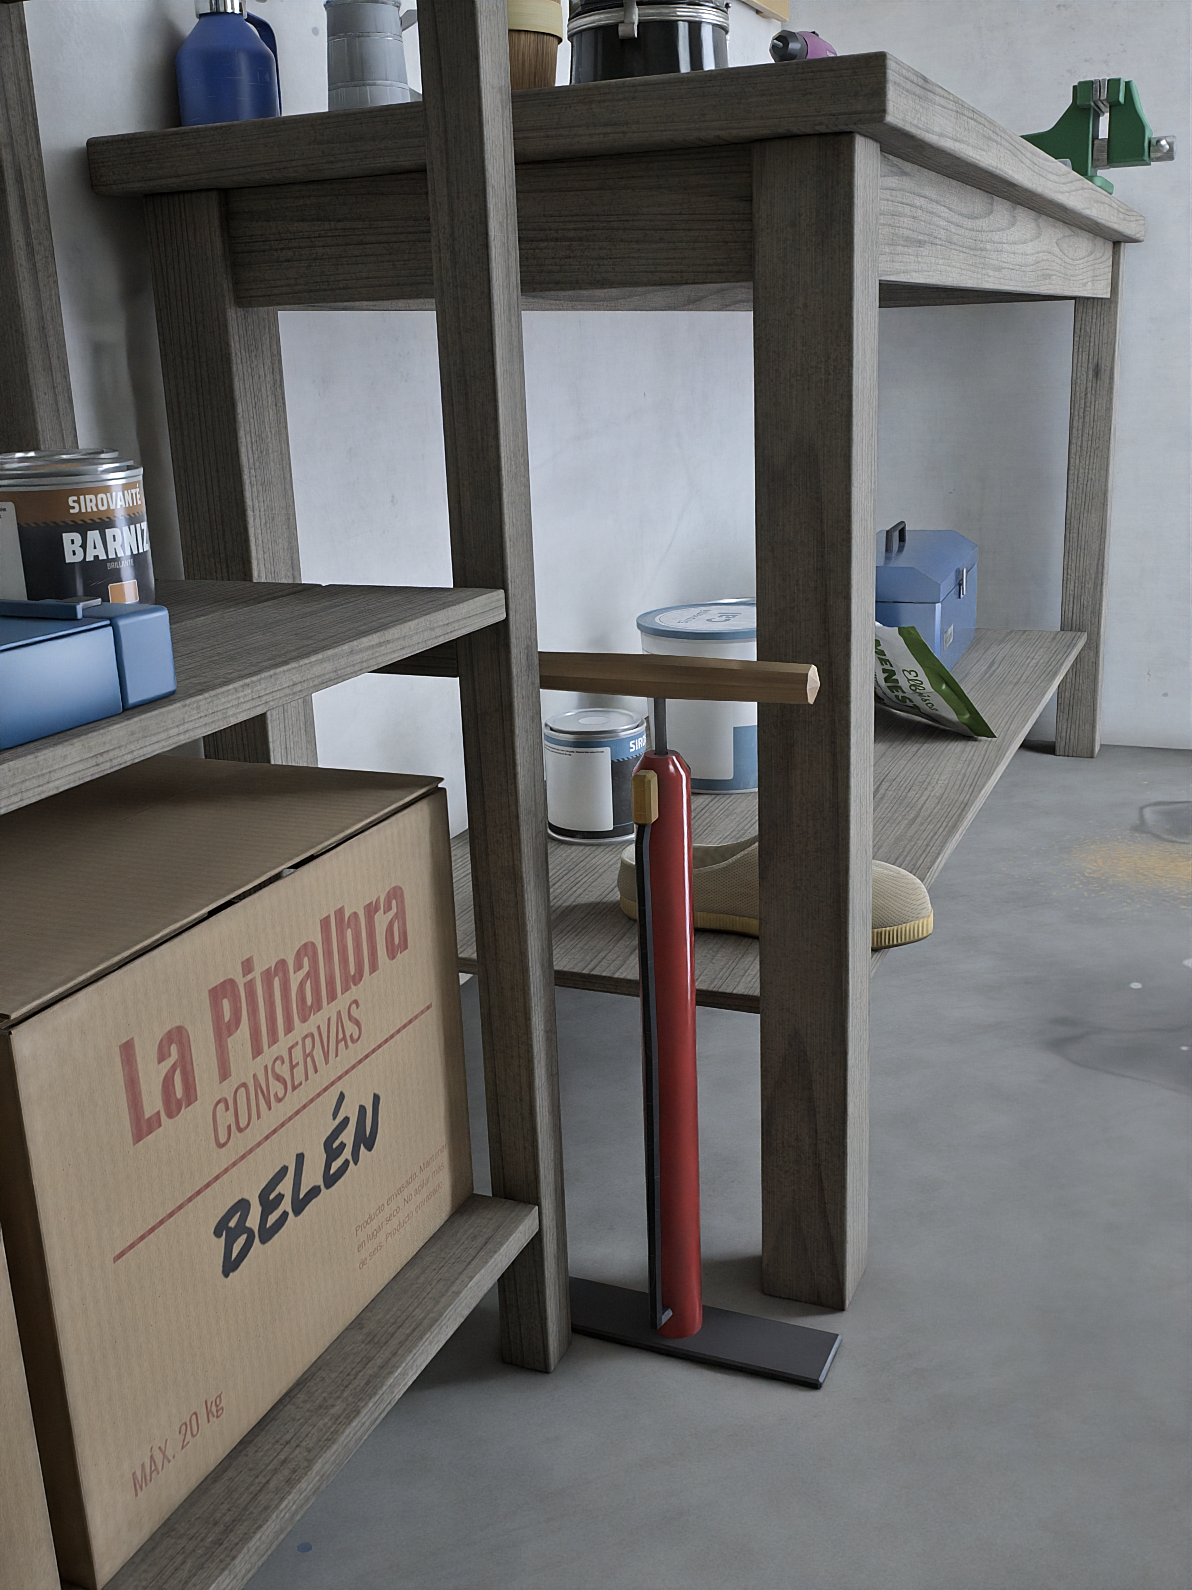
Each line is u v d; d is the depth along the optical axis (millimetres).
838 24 2608
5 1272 687
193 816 960
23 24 1043
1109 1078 1541
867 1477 1018
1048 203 1608
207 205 1150
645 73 1055
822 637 1053
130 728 660
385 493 1591
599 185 1043
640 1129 1478
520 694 1000
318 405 1469
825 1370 1114
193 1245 811
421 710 1693
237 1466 847
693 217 1024
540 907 1053
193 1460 825
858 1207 1200
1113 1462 1022
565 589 2013
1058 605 2723
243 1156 846
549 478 1944
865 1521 980
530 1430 1075
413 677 1672
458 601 931
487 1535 981
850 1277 1193
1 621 664
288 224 1143
